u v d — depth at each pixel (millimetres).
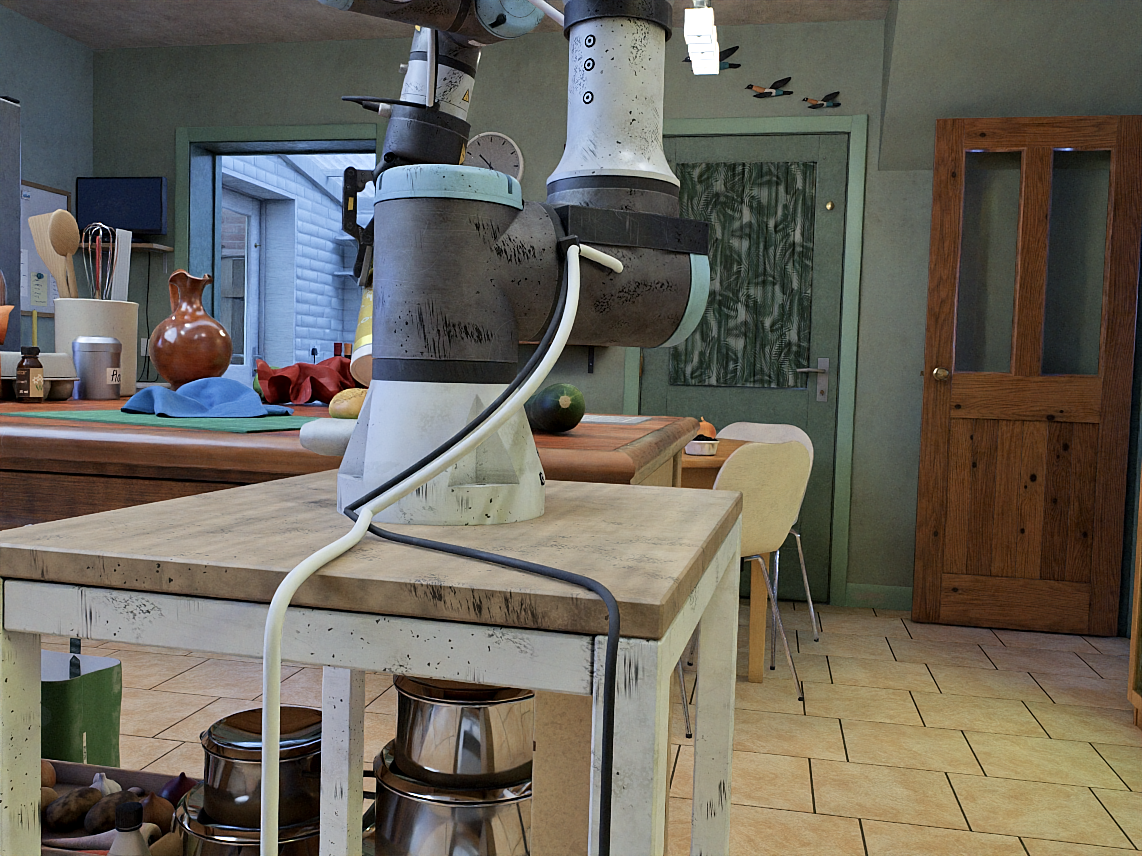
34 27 4469
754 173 4255
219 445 904
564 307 616
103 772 1756
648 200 635
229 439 906
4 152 3448
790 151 4227
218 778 1272
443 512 560
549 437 995
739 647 3562
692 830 766
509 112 4459
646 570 451
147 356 4873
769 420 4296
